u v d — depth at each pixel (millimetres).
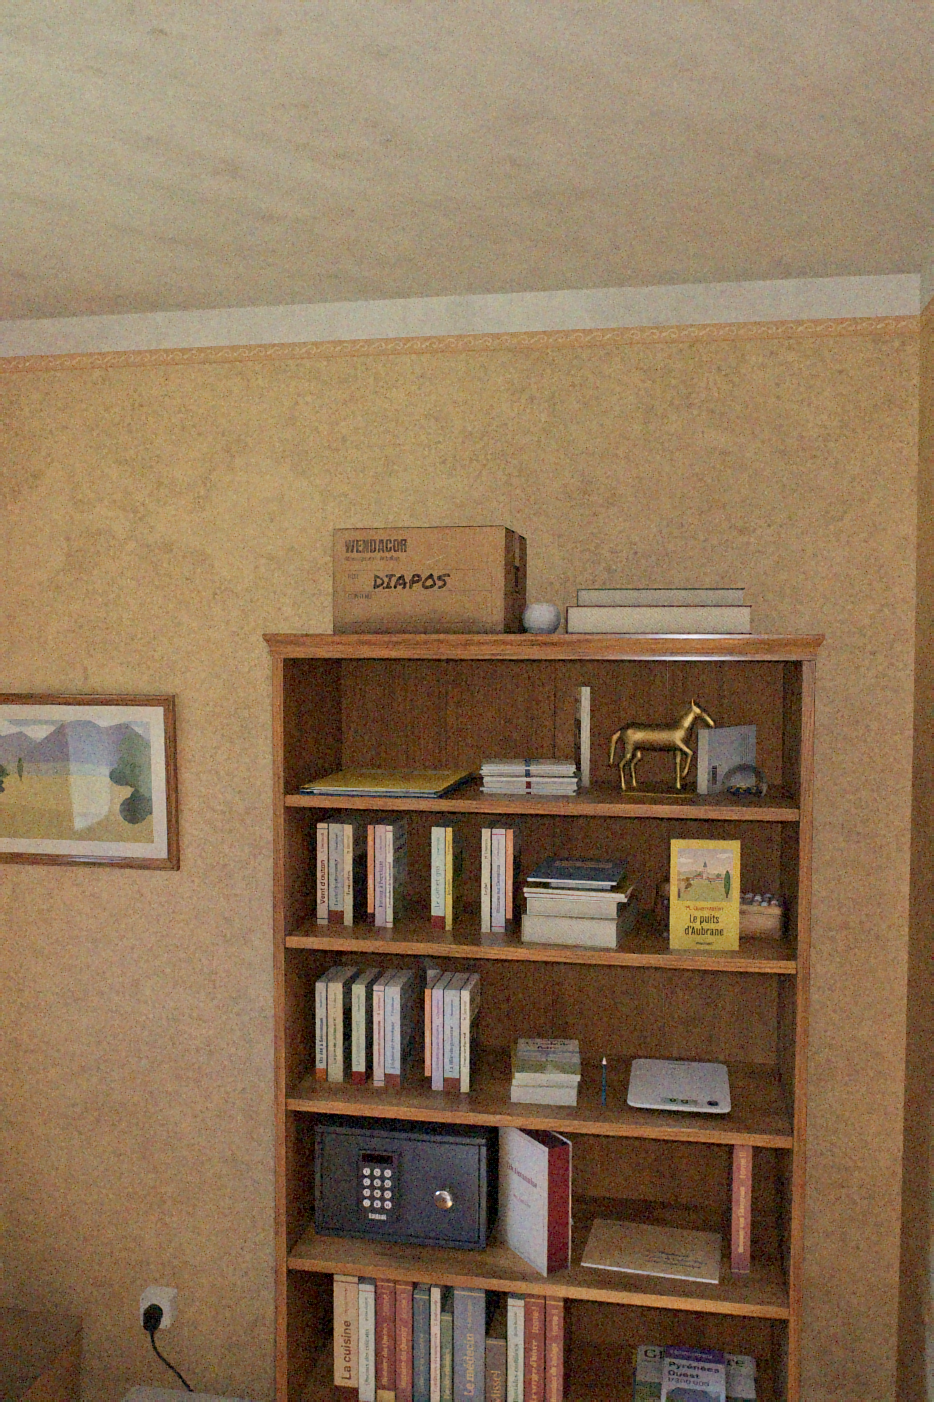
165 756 2380
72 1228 2488
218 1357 2439
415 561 1975
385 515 2293
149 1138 2445
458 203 1775
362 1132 2061
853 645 2143
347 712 2294
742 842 2166
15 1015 2490
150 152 1590
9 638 2453
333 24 1259
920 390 2091
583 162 1621
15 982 2486
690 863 1901
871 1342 2191
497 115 1477
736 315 2154
